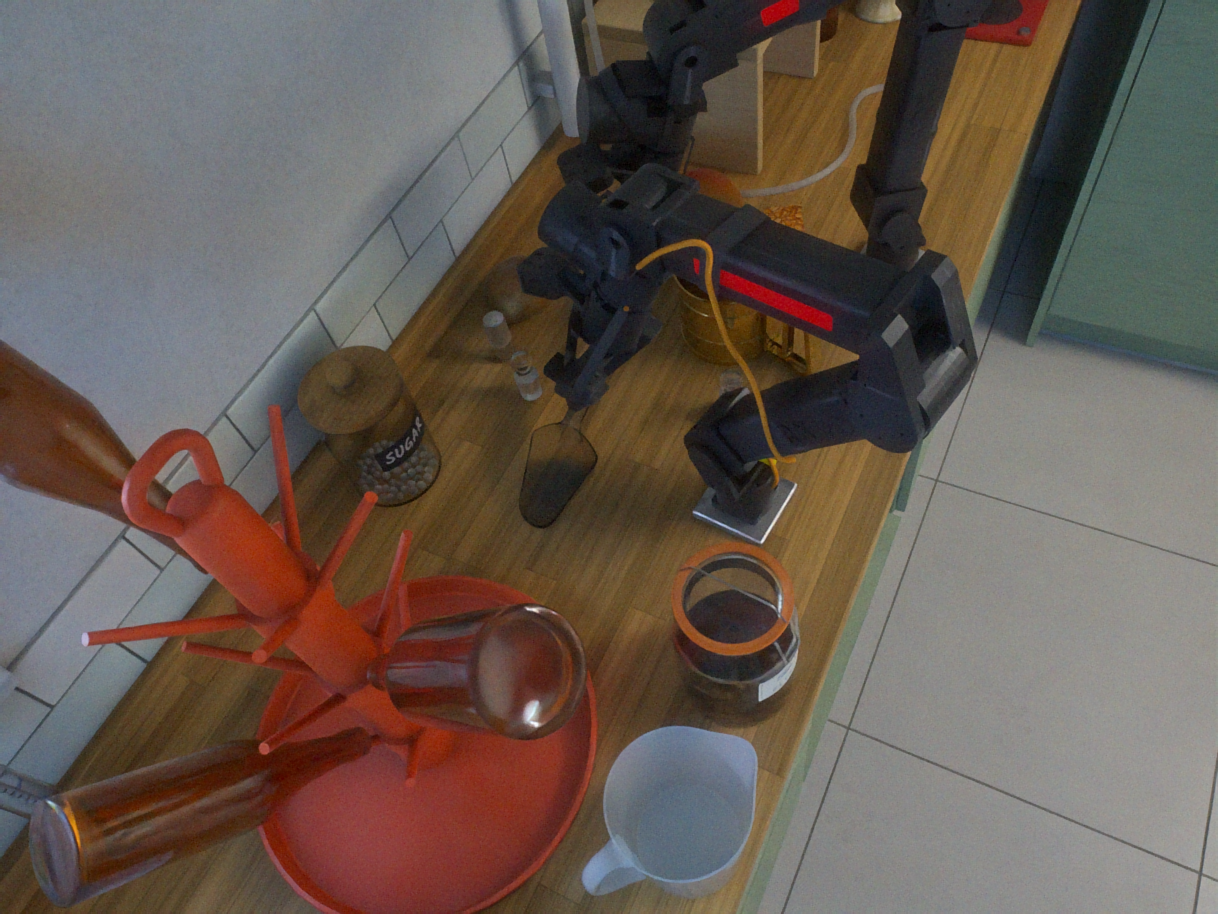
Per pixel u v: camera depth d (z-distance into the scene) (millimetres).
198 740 931
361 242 1032
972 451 2033
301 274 963
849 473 997
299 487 1032
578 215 785
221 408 920
